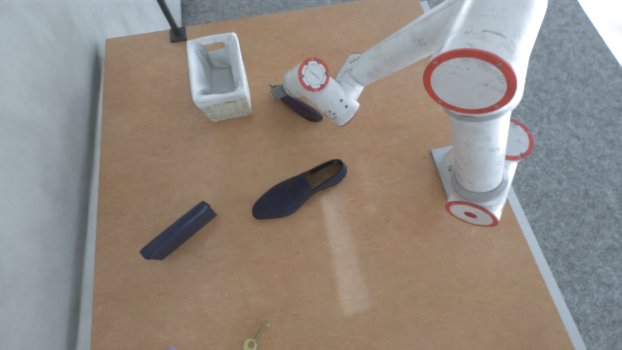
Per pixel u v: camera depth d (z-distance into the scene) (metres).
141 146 0.968
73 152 0.922
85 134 0.991
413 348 0.766
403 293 0.812
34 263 0.728
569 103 2.072
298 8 2.388
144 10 1.646
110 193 0.913
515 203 0.902
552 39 2.271
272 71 1.071
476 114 0.446
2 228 0.663
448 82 0.416
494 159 0.553
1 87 0.716
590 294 1.644
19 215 0.709
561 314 0.796
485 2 0.391
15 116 0.741
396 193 0.911
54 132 0.859
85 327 0.857
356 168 0.940
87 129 1.005
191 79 0.887
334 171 0.907
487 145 0.517
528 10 0.382
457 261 0.841
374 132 0.984
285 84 0.799
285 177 0.930
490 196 0.644
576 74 2.157
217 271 0.833
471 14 0.392
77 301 0.843
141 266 0.838
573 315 1.608
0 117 0.701
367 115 1.006
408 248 0.854
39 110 0.818
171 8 2.134
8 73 0.741
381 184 0.921
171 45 1.113
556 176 1.885
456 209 0.734
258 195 0.910
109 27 1.251
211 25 1.147
